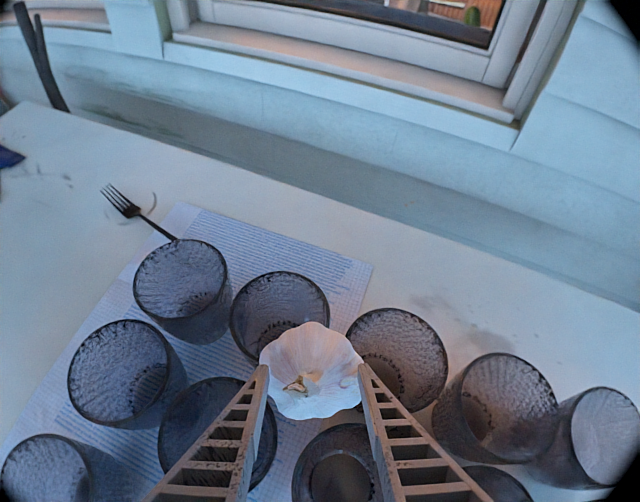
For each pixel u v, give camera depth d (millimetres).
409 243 456
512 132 520
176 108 810
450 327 388
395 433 129
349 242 455
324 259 437
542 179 552
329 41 621
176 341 371
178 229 461
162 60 710
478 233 700
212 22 686
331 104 627
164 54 686
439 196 680
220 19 672
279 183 518
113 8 645
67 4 786
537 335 382
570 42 385
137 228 462
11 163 528
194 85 724
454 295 412
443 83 559
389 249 450
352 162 711
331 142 685
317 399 168
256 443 131
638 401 331
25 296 397
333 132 667
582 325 389
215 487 100
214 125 799
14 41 855
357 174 727
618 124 429
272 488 293
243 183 515
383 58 604
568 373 355
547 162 518
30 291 401
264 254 440
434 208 705
